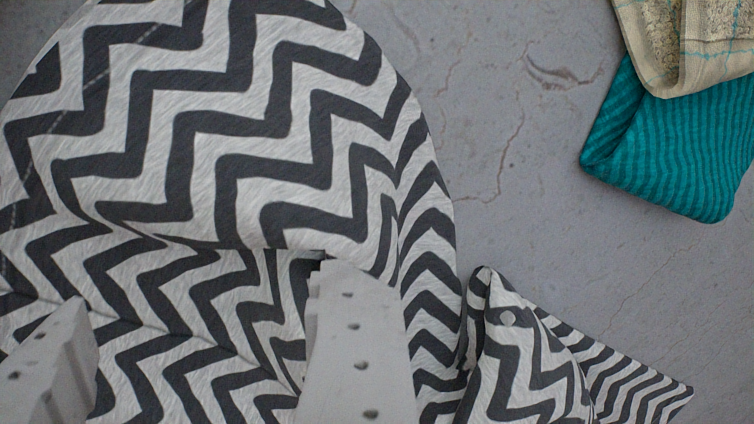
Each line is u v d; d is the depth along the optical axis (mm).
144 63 167
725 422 396
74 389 84
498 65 208
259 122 170
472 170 226
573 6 204
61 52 161
